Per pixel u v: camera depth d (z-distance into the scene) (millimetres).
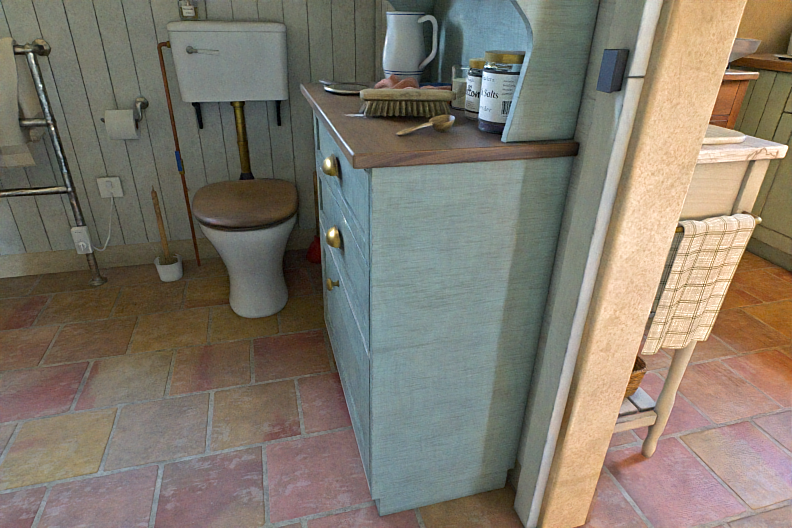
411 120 967
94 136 1992
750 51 881
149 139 2051
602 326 880
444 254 877
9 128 1748
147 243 2256
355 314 1080
